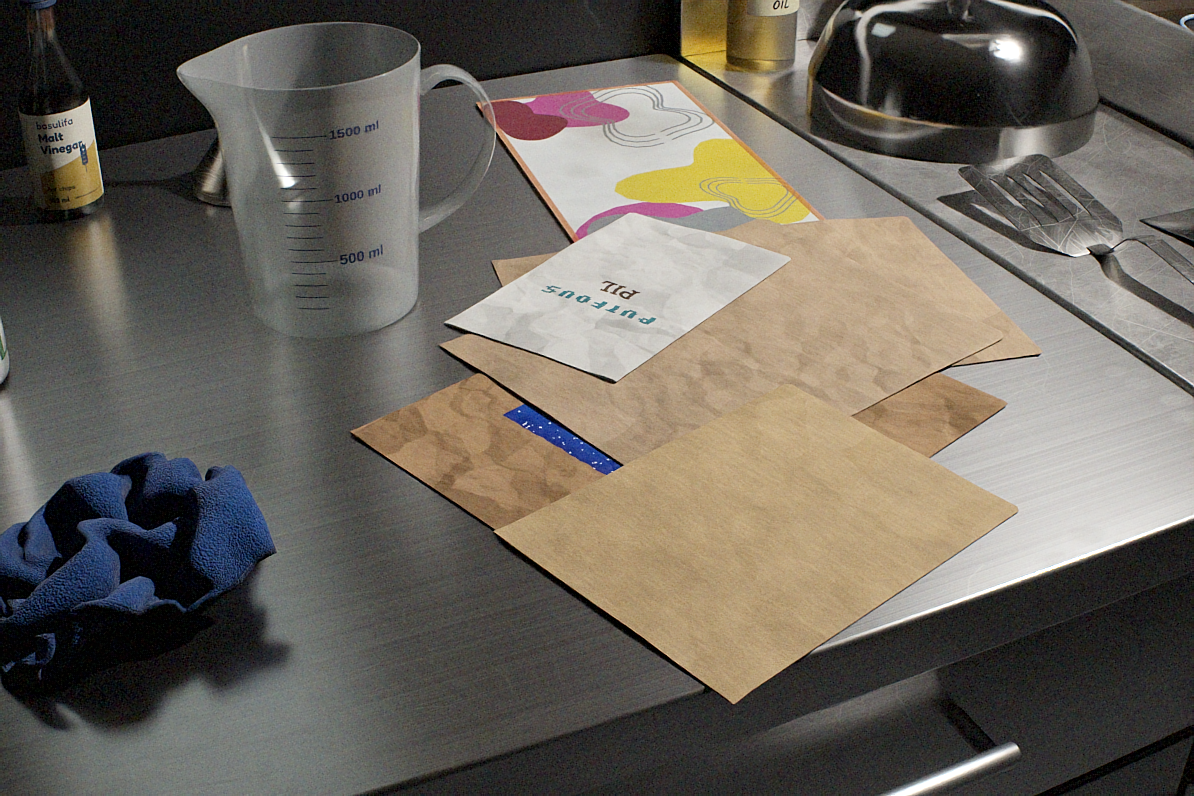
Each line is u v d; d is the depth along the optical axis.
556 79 1.305
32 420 0.832
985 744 0.744
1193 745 0.958
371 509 0.756
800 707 0.675
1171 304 0.939
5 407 0.845
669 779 0.696
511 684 0.645
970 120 1.118
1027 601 0.710
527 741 0.615
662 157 1.139
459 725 0.623
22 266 1.005
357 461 0.793
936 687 0.750
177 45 1.179
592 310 0.924
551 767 0.625
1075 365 0.872
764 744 0.713
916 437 0.805
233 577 0.663
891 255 0.994
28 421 0.831
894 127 1.141
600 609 0.687
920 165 1.134
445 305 0.943
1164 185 1.107
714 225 1.033
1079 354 0.884
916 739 0.765
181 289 0.969
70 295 0.965
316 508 0.757
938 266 0.981
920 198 1.080
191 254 1.014
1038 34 1.128
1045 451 0.794
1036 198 1.048
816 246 0.997
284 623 0.680
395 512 0.754
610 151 1.150
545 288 0.952
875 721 0.742
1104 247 1.004
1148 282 0.966
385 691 0.641
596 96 1.257
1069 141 1.151
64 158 1.040
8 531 0.706
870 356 0.875
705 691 0.642
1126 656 0.816
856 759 0.751
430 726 0.623
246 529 0.666
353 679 0.648
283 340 0.907
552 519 0.743
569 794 0.638
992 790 0.824
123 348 0.902
